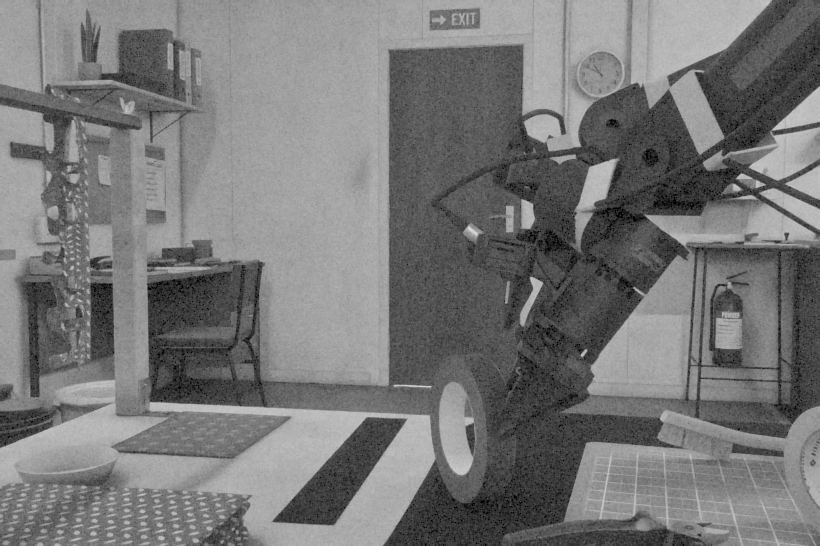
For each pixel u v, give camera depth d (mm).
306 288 4893
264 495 696
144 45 4263
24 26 3583
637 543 562
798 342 4001
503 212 4656
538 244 776
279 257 4913
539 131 4573
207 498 594
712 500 680
